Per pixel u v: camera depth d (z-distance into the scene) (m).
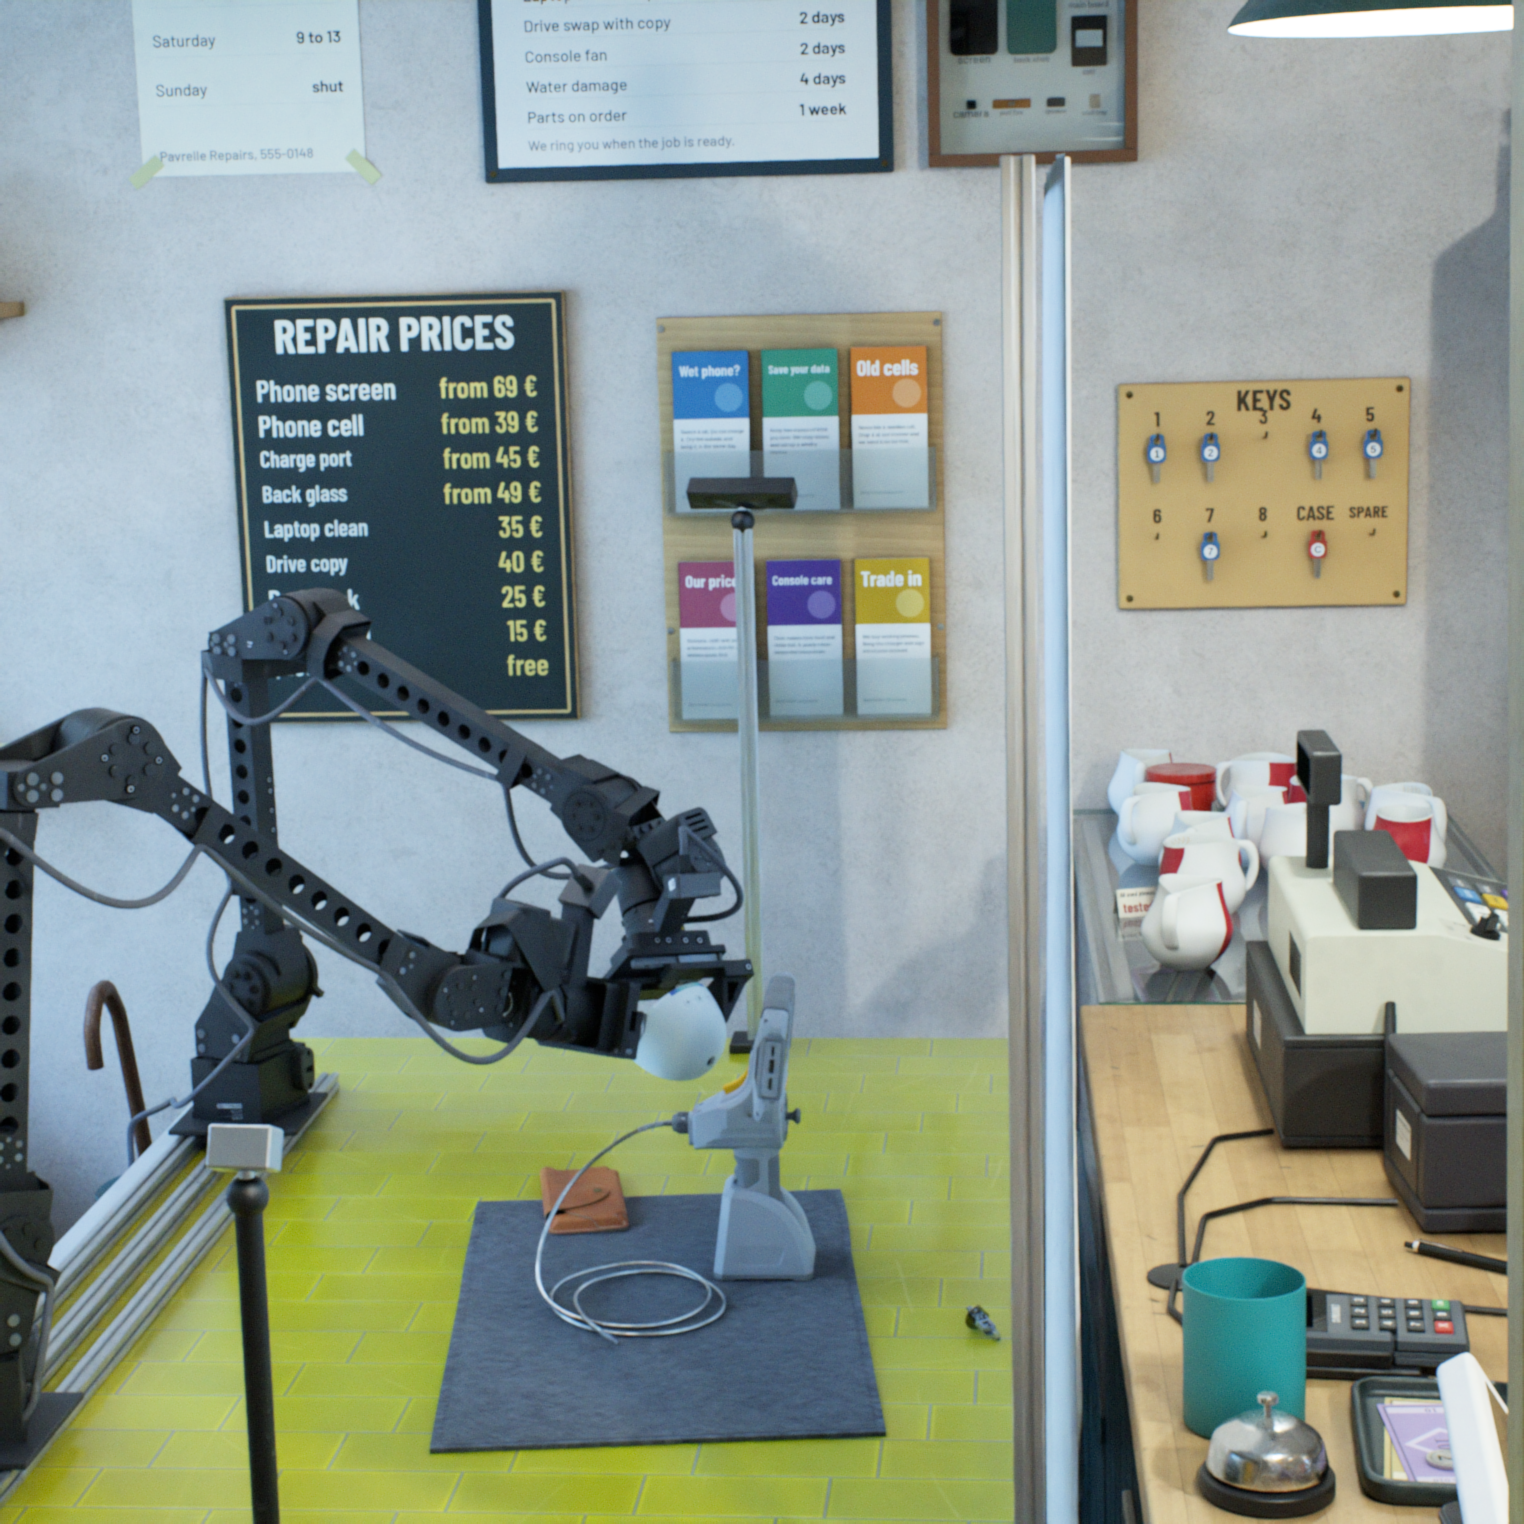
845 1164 2.992
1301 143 3.767
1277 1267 1.932
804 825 3.981
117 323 3.921
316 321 3.883
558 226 3.855
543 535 3.914
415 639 3.953
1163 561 3.863
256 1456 1.898
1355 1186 2.380
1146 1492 1.828
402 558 3.934
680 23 3.781
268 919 3.070
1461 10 2.511
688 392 3.856
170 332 3.918
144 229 3.895
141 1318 2.574
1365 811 3.642
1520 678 0.803
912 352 3.831
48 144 3.883
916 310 3.841
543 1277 2.680
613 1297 2.625
